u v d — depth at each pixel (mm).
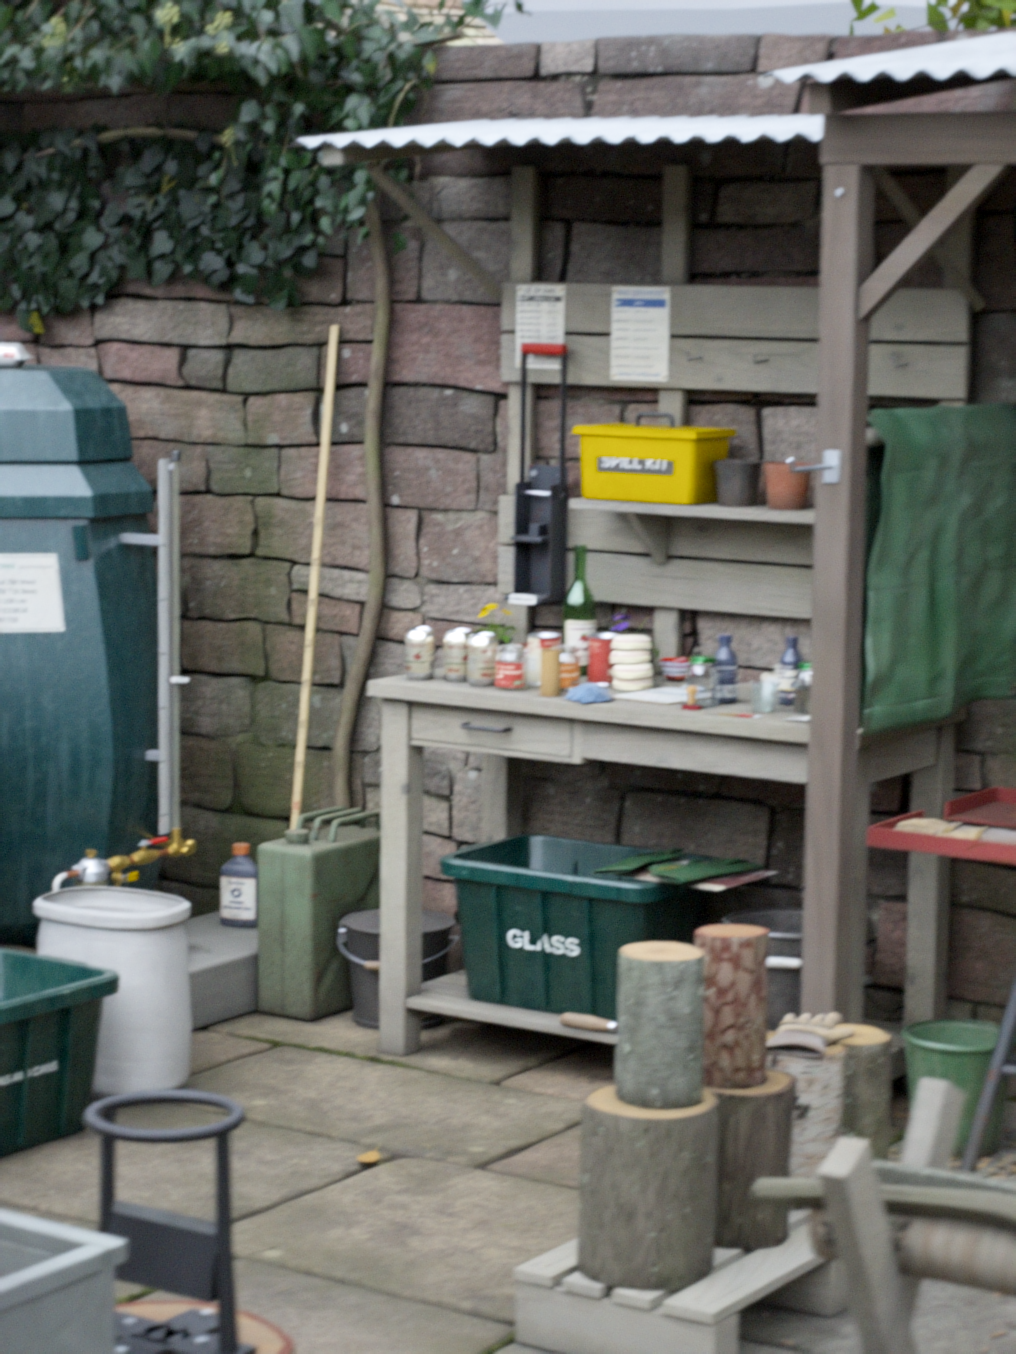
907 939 6601
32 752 7124
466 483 7249
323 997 7210
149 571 7316
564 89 6980
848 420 5652
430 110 7193
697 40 6785
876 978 6782
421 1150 6155
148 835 7343
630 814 7101
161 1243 3863
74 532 7118
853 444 5667
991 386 6482
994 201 6431
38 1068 6085
